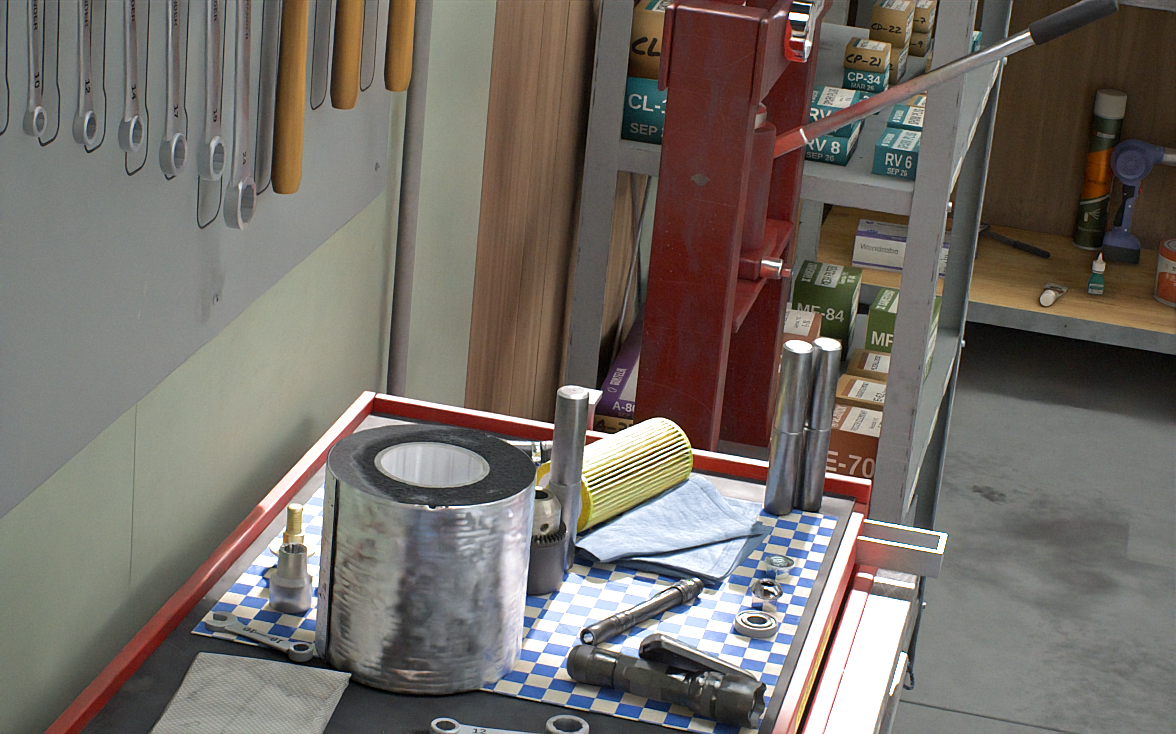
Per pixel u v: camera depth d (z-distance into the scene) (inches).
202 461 75.92
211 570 72.92
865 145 124.55
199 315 72.09
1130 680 160.79
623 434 80.38
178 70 64.76
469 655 68.03
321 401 86.86
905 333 119.71
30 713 65.91
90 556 68.24
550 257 119.15
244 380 78.51
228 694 66.55
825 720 72.55
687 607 74.52
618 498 78.55
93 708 65.33
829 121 105.80
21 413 61.03
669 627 73.19
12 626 63.83
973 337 219.25
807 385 80.06
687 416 99.13
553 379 124.38
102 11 61.88
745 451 112.21
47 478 63.26
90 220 63.26
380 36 84.91
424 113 89.74
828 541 79.87
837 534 80.61
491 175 105.33
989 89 141.28
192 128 69.15
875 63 129.55
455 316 103.22
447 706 67.71
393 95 89.39
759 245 105.69
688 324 97.97
